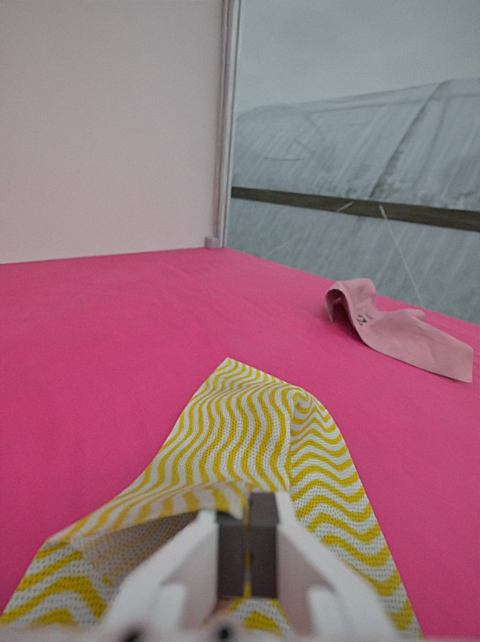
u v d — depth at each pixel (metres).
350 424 0.180
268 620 0.089
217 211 0.706
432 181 1.196
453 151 1.225
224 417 0.142
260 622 0.088
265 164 1.825
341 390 0.214
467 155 1.183
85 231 0.454
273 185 1.683
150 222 0.557
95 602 0.087
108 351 0.219
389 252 1.165
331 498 0.130
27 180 0.361
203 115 0.552
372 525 0.121
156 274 0.436
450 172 1.177
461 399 0.227
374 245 1.208
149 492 0.097
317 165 1.582
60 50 0.333
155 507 0.073
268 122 2.171
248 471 0.110
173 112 0.494
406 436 0.177
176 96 0.485
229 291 0.408
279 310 0.363
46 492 0.116
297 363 0.243
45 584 0.089
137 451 0.140
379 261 1.177
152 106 0.457
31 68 0.319
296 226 1.463
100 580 0.092
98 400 0.168
